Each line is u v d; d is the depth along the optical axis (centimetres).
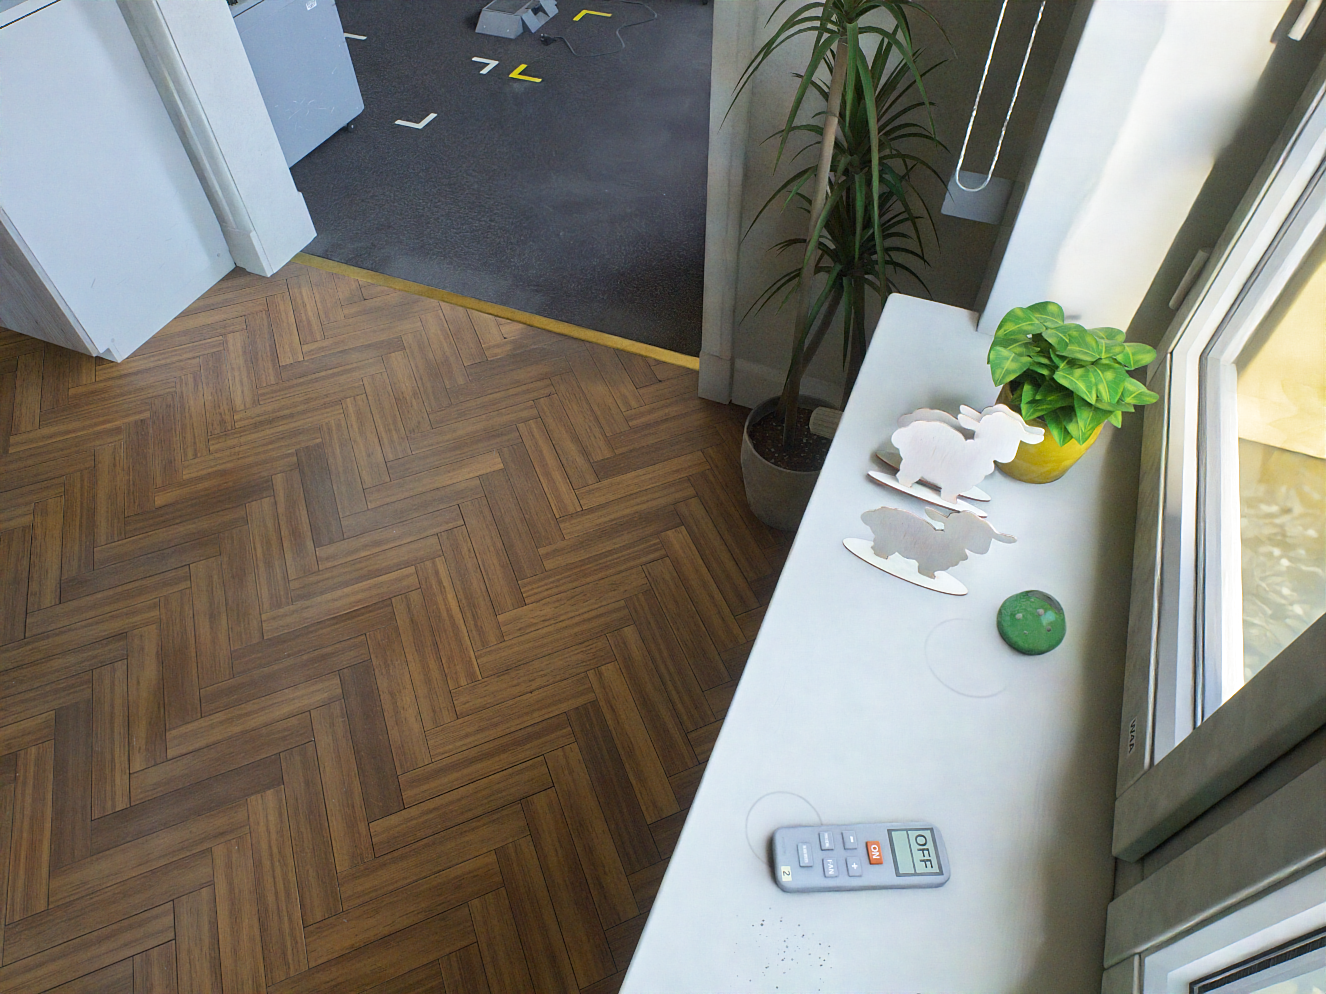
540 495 214.1
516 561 201.3
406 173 311.6
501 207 296.9
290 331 255.4
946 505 102.9
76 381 242.3
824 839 77.5
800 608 95.7
